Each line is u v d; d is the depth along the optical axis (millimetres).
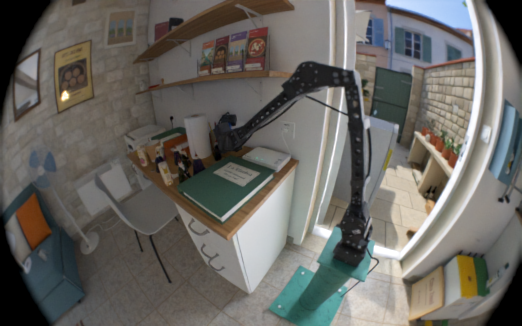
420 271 659
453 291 271
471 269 258
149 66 1288
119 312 472
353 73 256
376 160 1222
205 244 717
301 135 794
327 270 475
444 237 508
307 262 1047
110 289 594
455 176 519
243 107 903
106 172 1134
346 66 736
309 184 893
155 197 983
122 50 955
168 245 1110
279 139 872
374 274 869
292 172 833
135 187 1560
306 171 868
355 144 328
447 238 494
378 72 2746
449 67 1069
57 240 433
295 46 606
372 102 3124
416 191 1653
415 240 792
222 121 707
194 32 736
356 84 262
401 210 1402
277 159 775
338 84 279
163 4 821
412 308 500
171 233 1224
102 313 379
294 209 1037
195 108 1134
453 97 1122
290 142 845
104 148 1134
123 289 649
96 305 402
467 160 432
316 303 631
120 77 1066
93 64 735
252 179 627
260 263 804
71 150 777
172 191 605
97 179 598
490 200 258
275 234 880
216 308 729
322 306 730
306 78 317
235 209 526
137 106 1361
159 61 1156
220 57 697
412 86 2419
